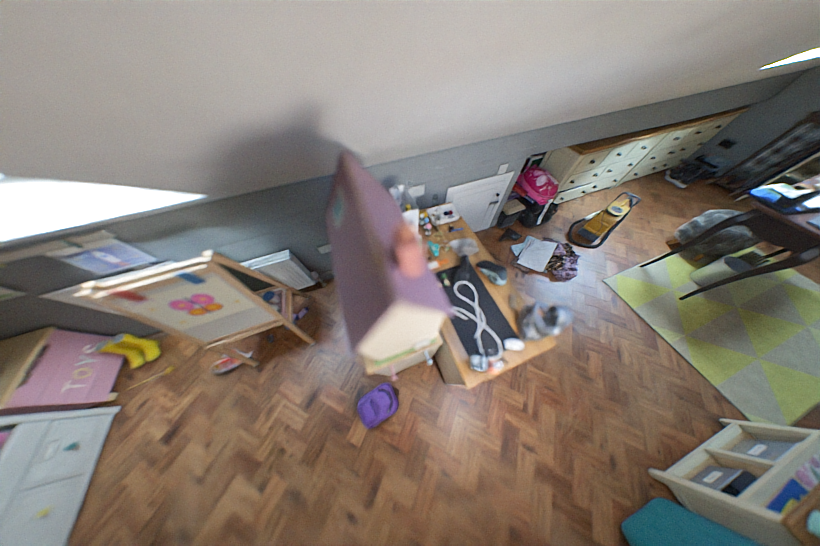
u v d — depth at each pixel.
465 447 1.297
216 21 0.215
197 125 0.386
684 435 1.311
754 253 1.907
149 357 1.597
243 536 1.108
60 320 1.316
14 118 0.268
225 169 0.659
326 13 0.236
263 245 1.422
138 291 0.877
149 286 0.879
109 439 1.350
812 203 1.262
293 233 1.433
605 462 1.247
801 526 0.746
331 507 1.162
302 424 1.377
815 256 1.232
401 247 0.353
